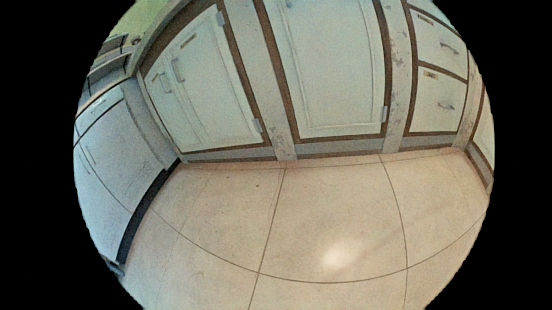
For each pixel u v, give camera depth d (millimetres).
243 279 222
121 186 305
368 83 298
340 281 178
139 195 427
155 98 453
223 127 512
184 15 181
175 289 142
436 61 133
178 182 644
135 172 427
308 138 476
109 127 230
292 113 421
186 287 167
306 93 367
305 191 426
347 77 305
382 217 270
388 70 248
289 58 304
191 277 206
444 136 282
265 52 300
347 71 294
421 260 107
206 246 313
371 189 353
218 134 544
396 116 331
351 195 364
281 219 365
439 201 190
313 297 160
